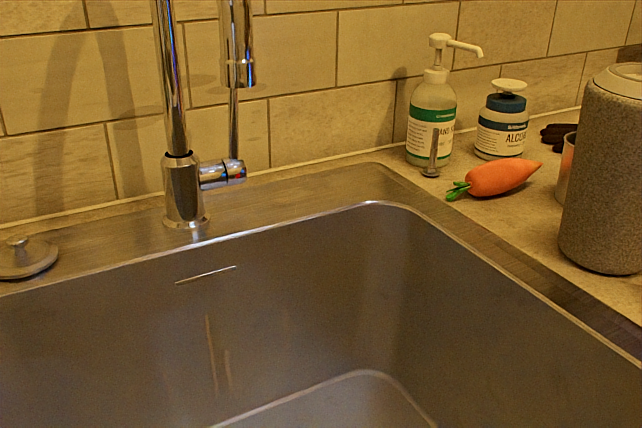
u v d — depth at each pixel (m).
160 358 0.633
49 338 0.562
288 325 0.706
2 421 0.553
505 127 0.780
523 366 0.563
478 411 0.635
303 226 0.661
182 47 0.647
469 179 0.702
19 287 0.532
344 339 0.763
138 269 0.581
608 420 0.486
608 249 0.544
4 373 0.548
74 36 0.588
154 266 0.588
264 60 0.701
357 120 0.808
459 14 0.816
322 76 0.750
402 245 0.704
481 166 0.702
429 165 0.760
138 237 0.614
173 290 0.609
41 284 0.540
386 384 0.773
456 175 0.769
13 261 0.553
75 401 0.601
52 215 0.653
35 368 0.566
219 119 0.706
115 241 0.606
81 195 0.663
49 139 0.619
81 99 0.618
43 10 0.565
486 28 0.850
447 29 0.816
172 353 0.638
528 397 0.564
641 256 0.546
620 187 0.512
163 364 0.638
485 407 0.624
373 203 0.695
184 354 0.647
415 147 0.781
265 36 0.689
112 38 0.607
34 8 0.560
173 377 0.651
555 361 0.527
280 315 0.694
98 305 0.574
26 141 0.609
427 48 0.813
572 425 0.521
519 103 0.774
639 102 0.475
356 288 0.737
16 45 0.566
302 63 0.728
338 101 0.779
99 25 0.595
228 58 0.385
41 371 0.570
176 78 0.561
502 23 0.861
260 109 0.727
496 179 0.691
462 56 0.851
